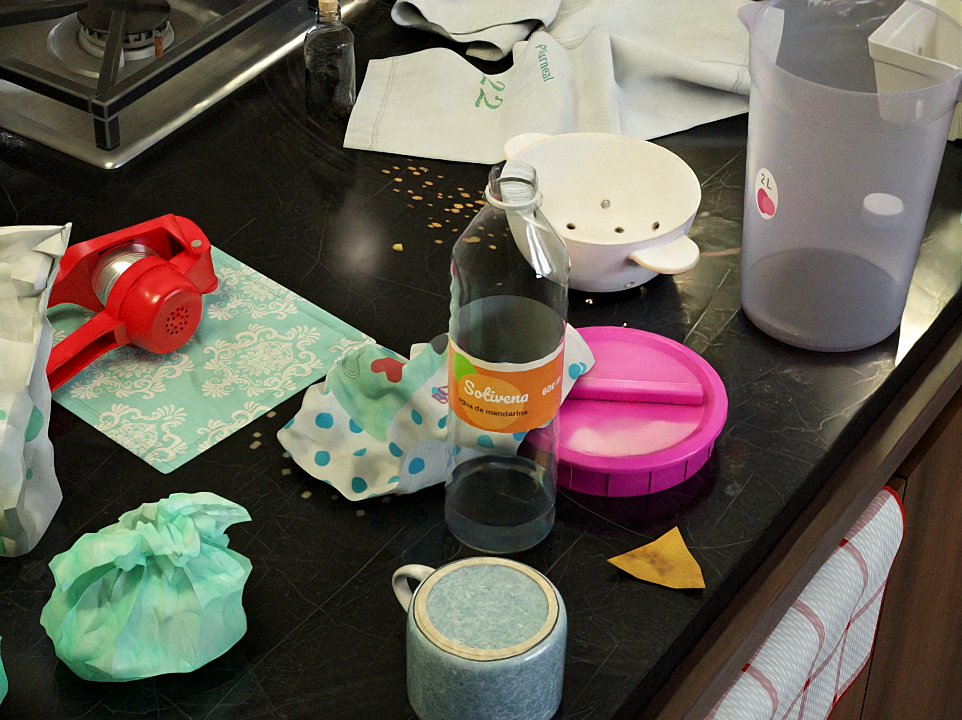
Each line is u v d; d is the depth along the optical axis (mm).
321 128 1686
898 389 1478
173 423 1390
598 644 1241
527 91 1694
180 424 1389
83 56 1751
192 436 1380
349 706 1198
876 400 1439
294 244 1557
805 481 1363
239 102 1714
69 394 1411
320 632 1243
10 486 1261
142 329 1409
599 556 1301
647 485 1343
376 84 1736
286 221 1581
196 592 1186
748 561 1316
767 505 1342
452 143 1669
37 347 1227
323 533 1311
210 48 1704
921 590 1670
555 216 1573
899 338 1485
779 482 1360
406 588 1244
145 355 1447
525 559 1297
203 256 1448
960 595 1811
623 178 1573
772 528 1335
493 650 1145
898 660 1690
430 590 1182
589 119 1677
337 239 1564
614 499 1343
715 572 1292
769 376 1447
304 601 1263
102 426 1386
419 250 1555
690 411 1374
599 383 1376
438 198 1611
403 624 1250
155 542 1175
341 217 1587
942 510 1632
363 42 1797
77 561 1172
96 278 1443
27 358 1228
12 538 1279
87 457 1362
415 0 1798
